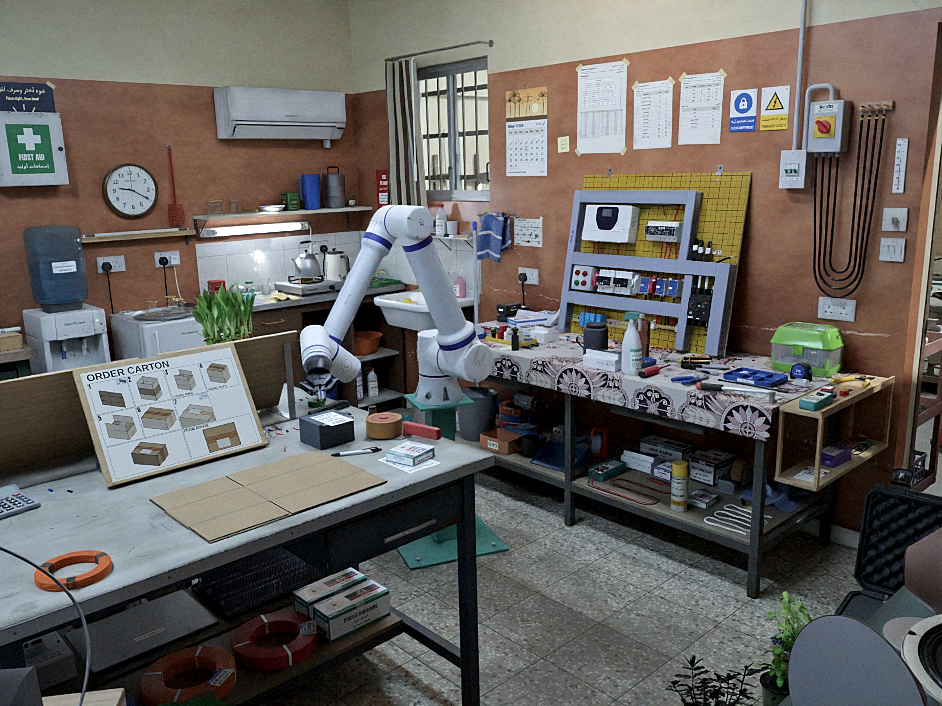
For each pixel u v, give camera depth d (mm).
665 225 3637
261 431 2319
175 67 4556
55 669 2260
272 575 2839
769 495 3367
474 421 4098
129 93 4409
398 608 2981
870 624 1319
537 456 3856
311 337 2724
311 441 2298
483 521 3699
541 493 4000
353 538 1975
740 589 3053
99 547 1709
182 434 2181
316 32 5124
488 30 4380
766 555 3312
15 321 4192
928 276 3118
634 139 3808
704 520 3147
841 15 3042
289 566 2842
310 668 2333
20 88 4050
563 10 3988
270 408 2681
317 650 2398
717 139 3496
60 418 2172
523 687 2510
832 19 3068
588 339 3524
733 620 2848
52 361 4119
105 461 2041
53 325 3995
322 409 2535
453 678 2563
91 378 2095
